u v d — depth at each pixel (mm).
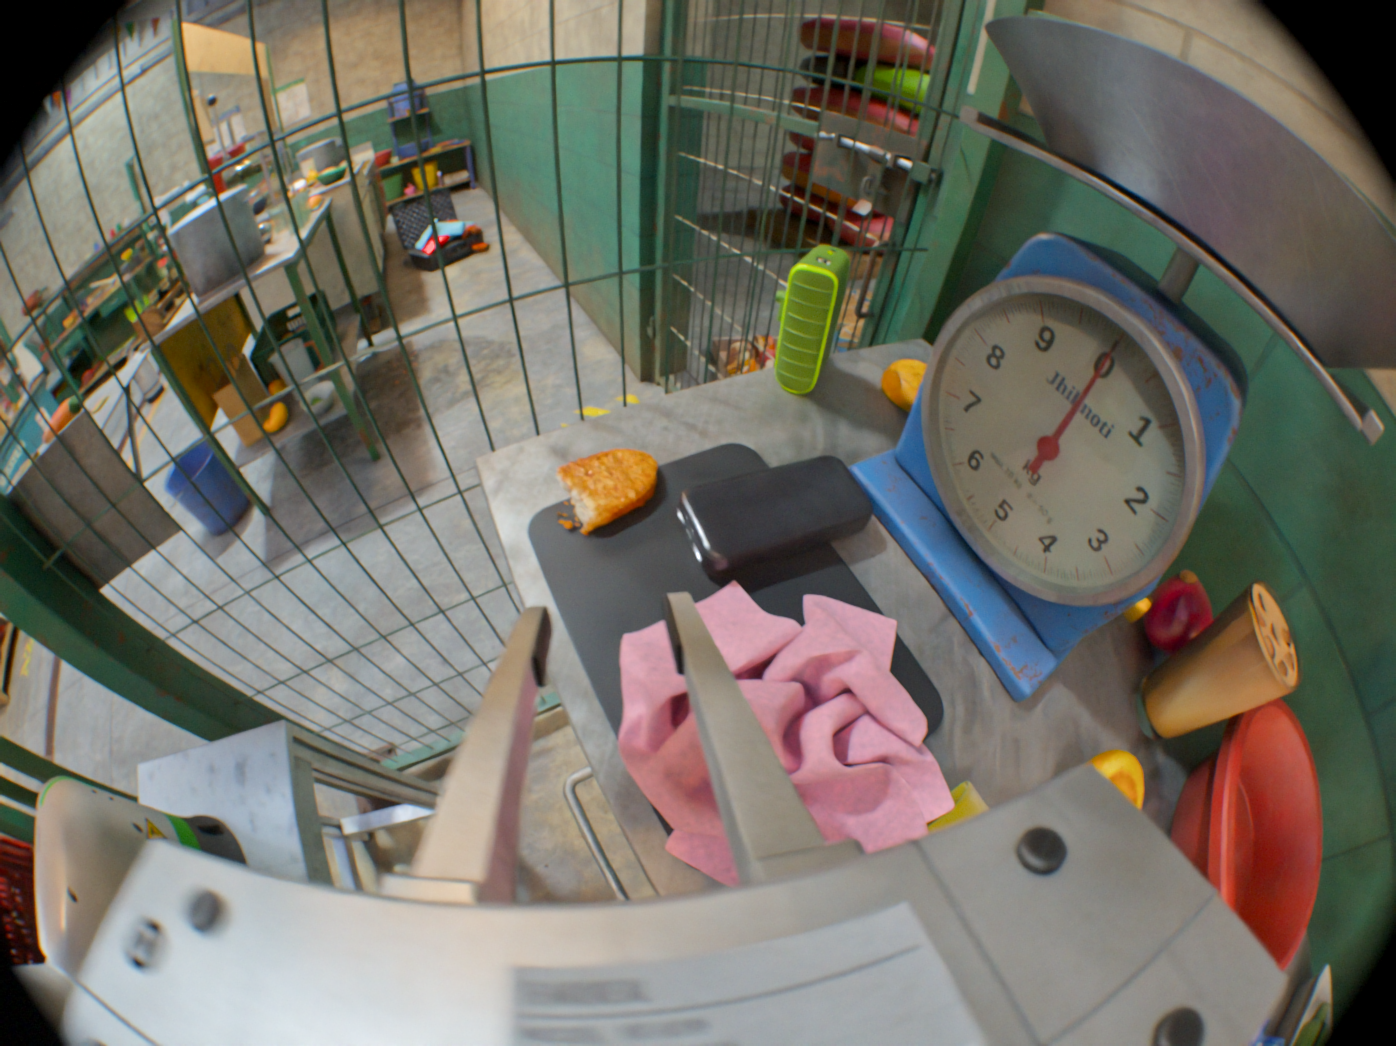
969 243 451
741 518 327
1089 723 283
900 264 617
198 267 661
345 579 1258
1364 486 120
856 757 251
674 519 359
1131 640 324
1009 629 304
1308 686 205
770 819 74
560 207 306
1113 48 57
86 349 1921
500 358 1875
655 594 324
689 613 150
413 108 186
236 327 1259
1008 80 255
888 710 250
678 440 410
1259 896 144
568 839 949
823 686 267
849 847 64
